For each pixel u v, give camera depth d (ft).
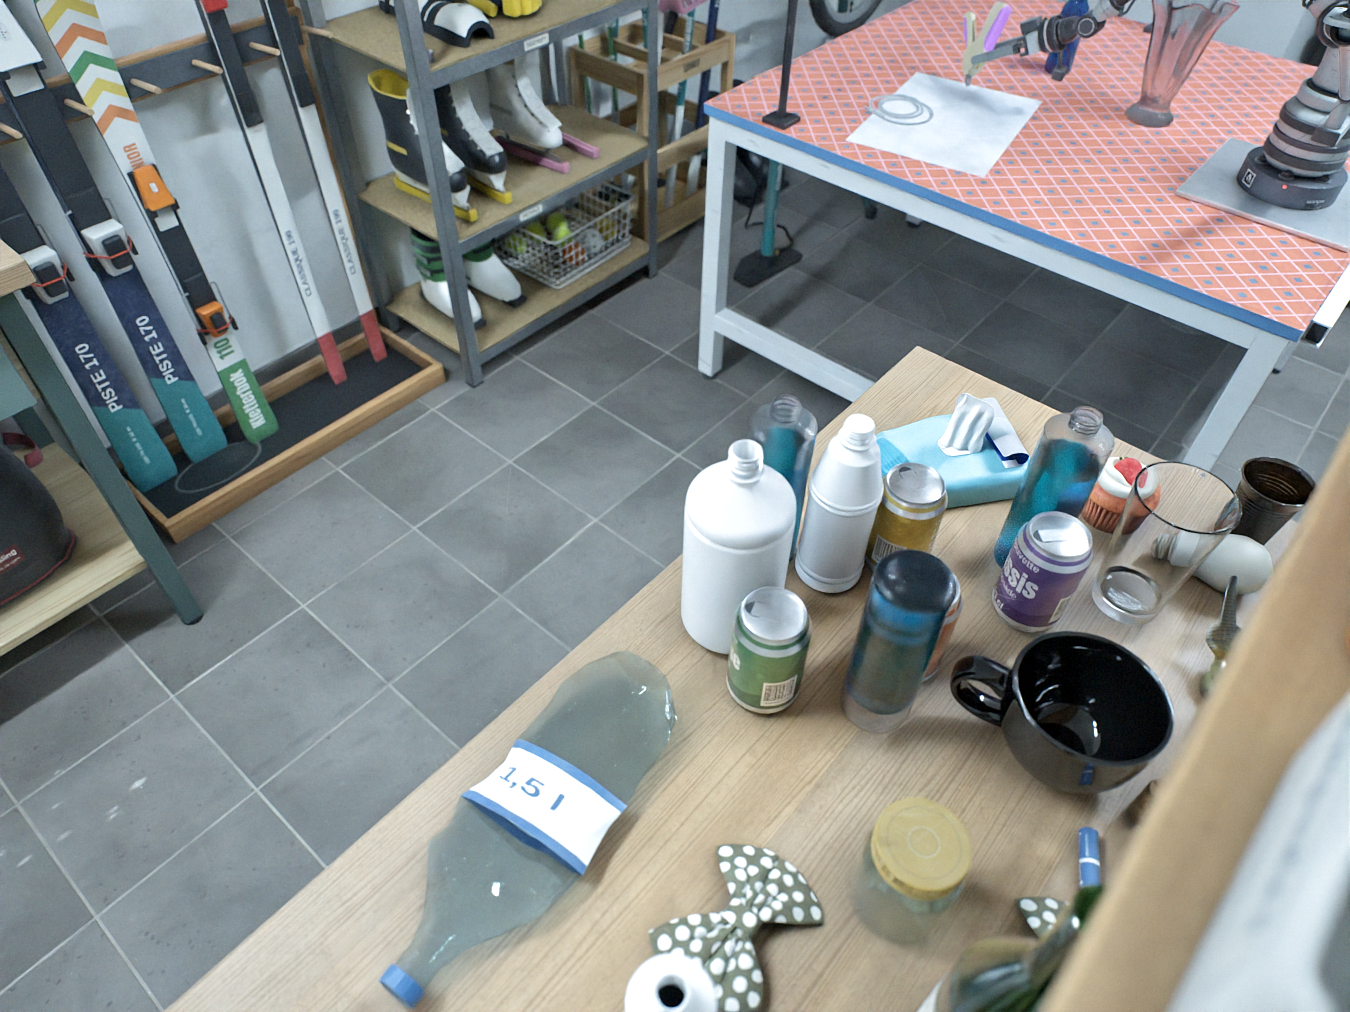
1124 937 0.881
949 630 2.546
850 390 7.255
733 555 2.439
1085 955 0.871
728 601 2.586
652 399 8.188
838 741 2.618
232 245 7.301
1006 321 9.101
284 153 7.258
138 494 7.013
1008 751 2.605
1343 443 1.410
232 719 5.925
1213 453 5.536
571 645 6.363
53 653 6.248
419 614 6.523
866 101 6.681
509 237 8.988
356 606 6.563
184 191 6.807
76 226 6.010
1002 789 2.525
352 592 6.649
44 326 6.518
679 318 9.044
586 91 9.127
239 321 7.675
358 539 6.998
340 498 7.290
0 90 5.414
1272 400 8.322
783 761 2.572
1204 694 2.731
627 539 7.042
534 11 7.012
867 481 2.636
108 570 5.867
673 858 2.379
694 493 2.479
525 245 9.030
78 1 5.476
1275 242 5.415
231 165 6.981
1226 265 5.232
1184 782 0.992
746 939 2.171
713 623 2.681
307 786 5.619
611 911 2.284
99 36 5.663
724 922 2.198
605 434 7.861
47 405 4.979
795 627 2.441
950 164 6.024
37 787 5.585
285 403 7.978
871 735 2.633
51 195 6.148
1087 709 2.631
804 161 6.351
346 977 2.170
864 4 9.311
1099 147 6.232
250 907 5.121
